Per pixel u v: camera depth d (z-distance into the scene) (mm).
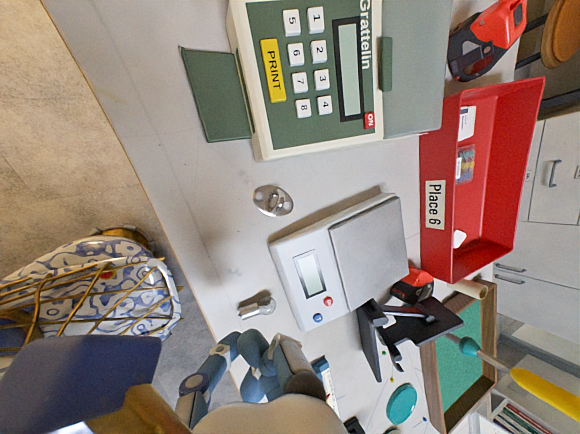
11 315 636
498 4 284
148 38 186
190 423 116
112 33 178
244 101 216
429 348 439
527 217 1412
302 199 277
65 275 664
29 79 763
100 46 176
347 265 283
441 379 522
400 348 439
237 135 219
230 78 207
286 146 212
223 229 241
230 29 195
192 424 116
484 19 287
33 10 747
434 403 499
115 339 59
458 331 514
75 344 53
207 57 196
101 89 180
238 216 246
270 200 256
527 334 2852
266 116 202
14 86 754
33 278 652
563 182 1252
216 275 248
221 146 224
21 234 818
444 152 318
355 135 222
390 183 338
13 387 51
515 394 2384
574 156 1197
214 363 161
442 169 327
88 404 53
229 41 206
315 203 286
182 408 125
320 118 211
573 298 1392
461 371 558
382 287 322
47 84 778
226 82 206
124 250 733
